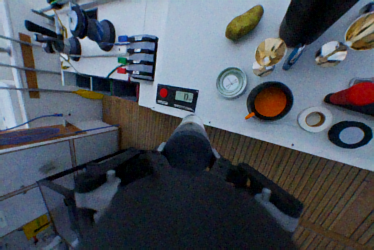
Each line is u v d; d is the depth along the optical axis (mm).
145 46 500
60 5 747
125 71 560
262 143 1135
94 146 1636
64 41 730
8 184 1020
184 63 454
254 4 330
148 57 513
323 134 320
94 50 732
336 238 1009
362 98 199
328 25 220
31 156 1108
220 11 370
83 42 766
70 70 899
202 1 386
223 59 394
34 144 1119
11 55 1164
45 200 1046
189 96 465
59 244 1903
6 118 1587
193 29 416
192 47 430
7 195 1030
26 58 1229
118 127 1943
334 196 965
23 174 1090
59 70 1493
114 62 675
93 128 1729
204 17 393
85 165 1369
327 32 280
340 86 288
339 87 290
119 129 1960
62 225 949
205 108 453
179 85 480
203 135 136
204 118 463
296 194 1086
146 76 535
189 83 461
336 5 170
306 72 312
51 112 1537
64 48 740
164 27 461
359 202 902
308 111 311
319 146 329
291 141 357
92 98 1898
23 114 1368
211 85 427
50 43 670
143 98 631
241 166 113
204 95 445
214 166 95
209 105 444
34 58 1285
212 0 373
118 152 1760
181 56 454
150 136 1736
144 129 1761
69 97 1662
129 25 583
